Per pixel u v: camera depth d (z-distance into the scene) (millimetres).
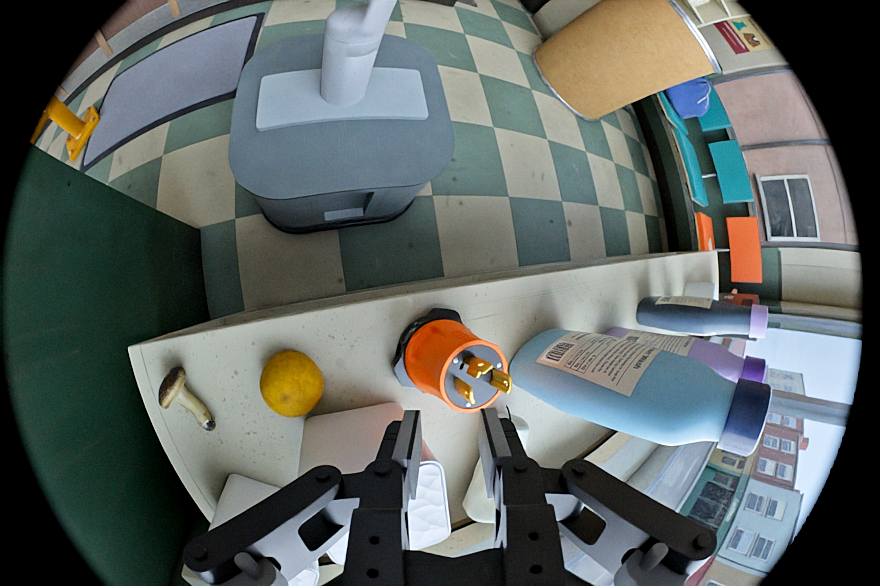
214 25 384
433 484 138
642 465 331
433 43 757
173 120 449
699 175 932
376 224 751
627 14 366
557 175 1000
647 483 285
